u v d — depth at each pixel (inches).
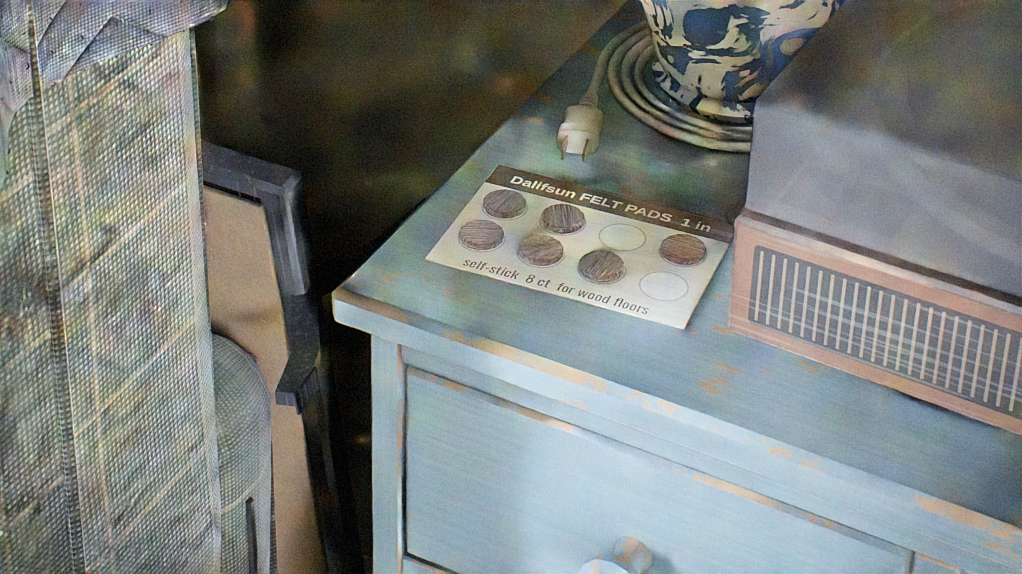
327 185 69.10
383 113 66.42
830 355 38.70
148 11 34.58
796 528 39.21
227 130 70.32
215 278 49.20
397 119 66.23
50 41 33.22
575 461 41.36
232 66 68.88
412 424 43.27
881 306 37.60
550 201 44.76
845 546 38.80
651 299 41.58
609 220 44.13
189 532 42.06
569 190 45.17
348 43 65.86
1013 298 36.43
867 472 37.12
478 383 41.78
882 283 37.37
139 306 38.27
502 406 41.76
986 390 37.18
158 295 38.84
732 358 39.98
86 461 37.87
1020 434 37.27
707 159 46.55
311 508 53.31
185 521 41.82
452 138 65.42
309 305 48.05
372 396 43.51
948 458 37.54
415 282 42.02
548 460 41.73
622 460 40.71
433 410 42.77
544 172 45.91
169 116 37.65
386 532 45.14
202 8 35.50
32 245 34.46
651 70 50.23
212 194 47.20
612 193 45.10
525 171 45.85
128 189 36.85
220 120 70.28
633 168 46.14
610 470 40.99
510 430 41.90
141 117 36.73
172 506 41.20
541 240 43.08
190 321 40.26
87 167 35.42
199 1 35.38
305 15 66.25
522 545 43.17
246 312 49.42
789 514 39.15
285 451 52.30
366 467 74.23
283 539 54.96
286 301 48.71
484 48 63.16
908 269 37.14
